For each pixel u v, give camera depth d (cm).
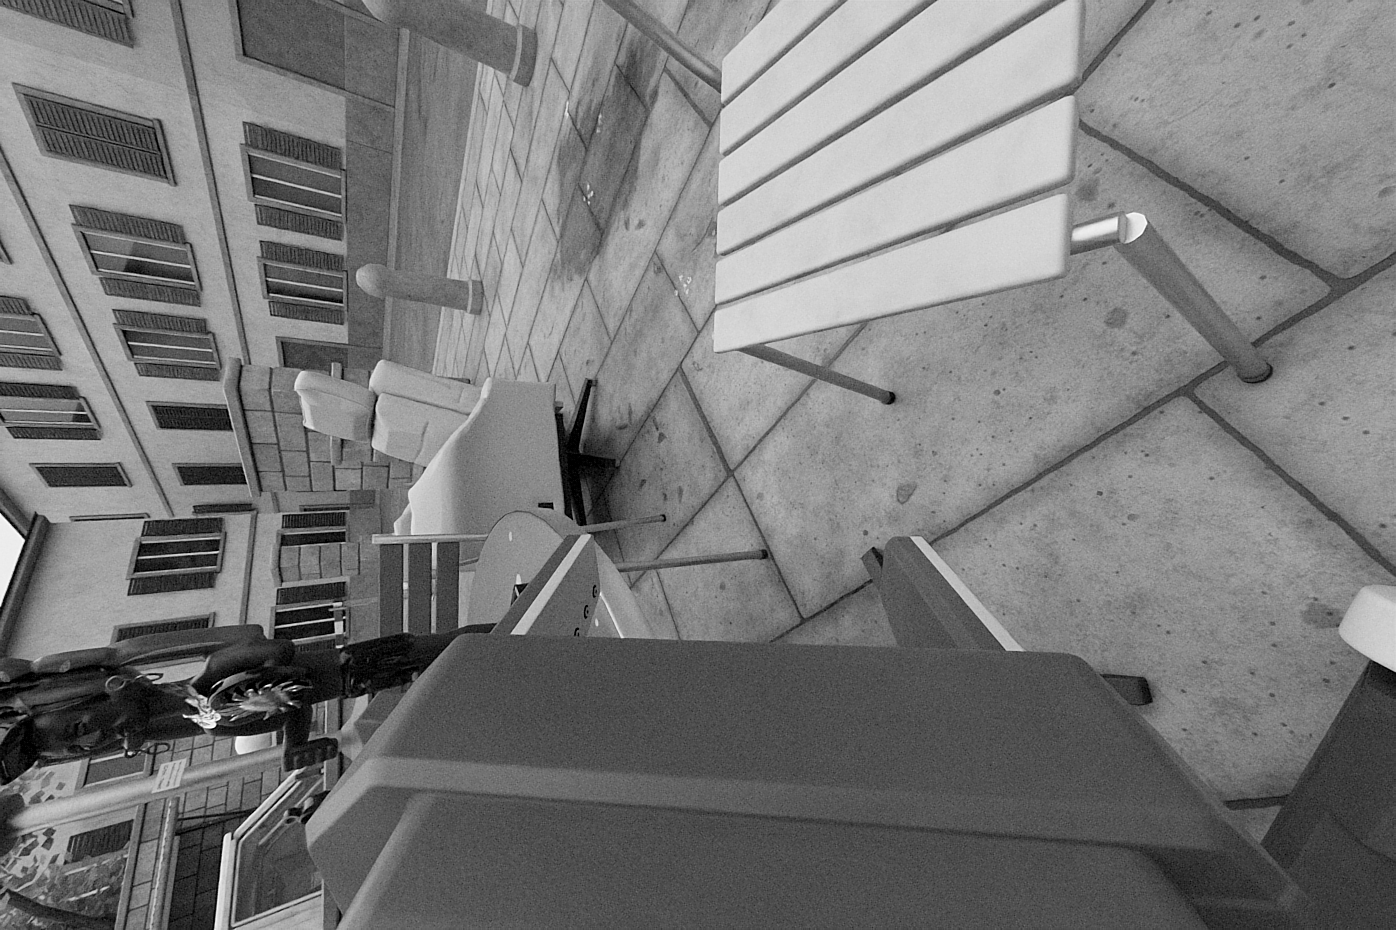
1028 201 73.0
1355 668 49.5
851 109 47.1
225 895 406.6
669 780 5.5
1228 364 56.5
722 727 6.0
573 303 221.9
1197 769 58.8
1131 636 63.7
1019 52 35.3
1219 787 57.3
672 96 153.1
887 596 12.9
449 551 121.8
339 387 152.6
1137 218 32.5
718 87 66.2
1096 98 66.3
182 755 706.8
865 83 45.8
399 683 34.8
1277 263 53.5
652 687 6.6
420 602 120.7
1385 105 47.8
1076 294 68.3
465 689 6.8
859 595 97.8
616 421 186.7
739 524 127.9
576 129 217.8
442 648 35.9
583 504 205.7
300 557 537.7
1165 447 60.9
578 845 5.1
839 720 6.0
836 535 102.3
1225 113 56.6
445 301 363.2
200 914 630.6
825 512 104.6
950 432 82.7
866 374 96.1
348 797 6.1
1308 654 51.9
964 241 38.5
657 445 161.8
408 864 5.0
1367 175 48.7
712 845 5.0
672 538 154.6
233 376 339.5
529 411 167.2
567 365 228.5
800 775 5.4
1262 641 54.5
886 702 6.2
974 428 79.5
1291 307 52.7
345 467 434.6
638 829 5.2
